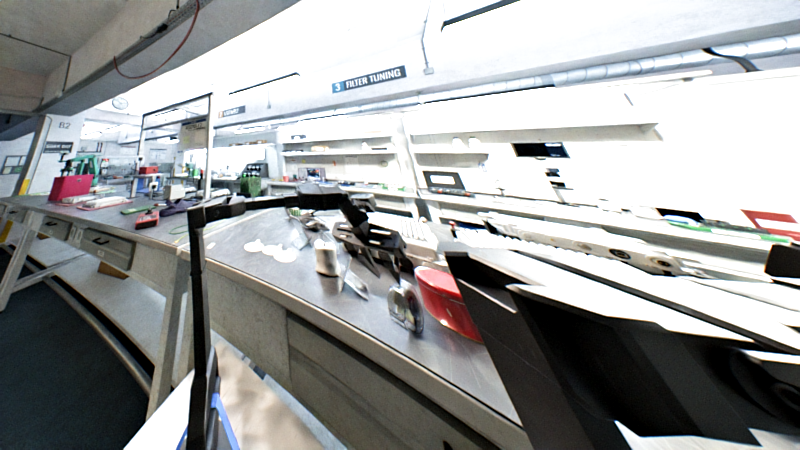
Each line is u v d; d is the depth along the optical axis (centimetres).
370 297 57.7
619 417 17.6
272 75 423.8
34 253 292.8
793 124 217.0
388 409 46.0
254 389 56.9
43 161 406.0
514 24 278.8
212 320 75.3
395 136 321.4
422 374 42.5
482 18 190.4
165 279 94.3
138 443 51.0
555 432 19.0
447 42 306.5
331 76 393.4
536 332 18.3
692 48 248.7
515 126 252.0
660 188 227.5
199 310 40.9
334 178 360.3
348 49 337.3
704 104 230.1
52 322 193.2
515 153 239.9
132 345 158.3
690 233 178.4
